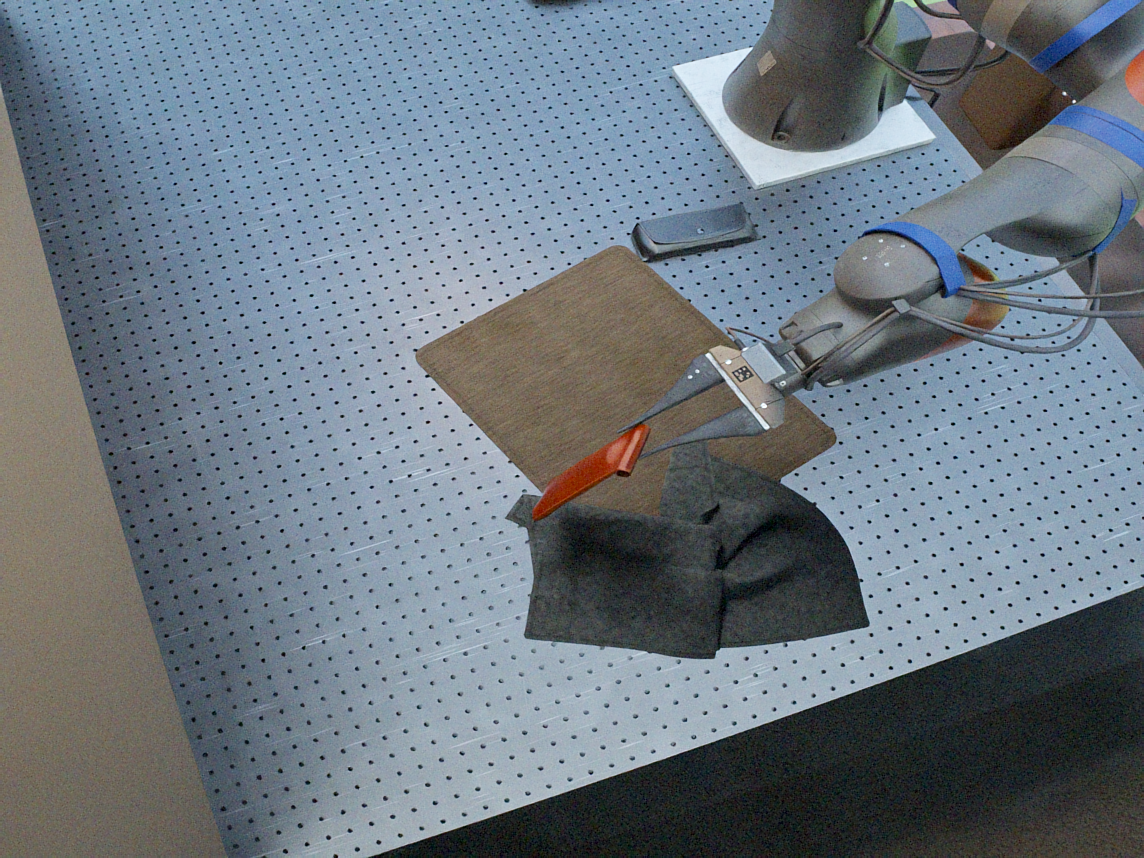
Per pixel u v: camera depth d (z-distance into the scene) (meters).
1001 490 1.042
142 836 0.771
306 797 0.922
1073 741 1.465
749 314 1.137
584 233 1.187
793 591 0.996
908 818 1.402
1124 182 0.719
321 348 1.126
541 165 1.231
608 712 0.952
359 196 1.216
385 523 1.037
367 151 1.245
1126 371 1.103
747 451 1.061
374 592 1.006
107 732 0.799
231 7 1.360
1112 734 1.459
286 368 1.116
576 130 1.254
